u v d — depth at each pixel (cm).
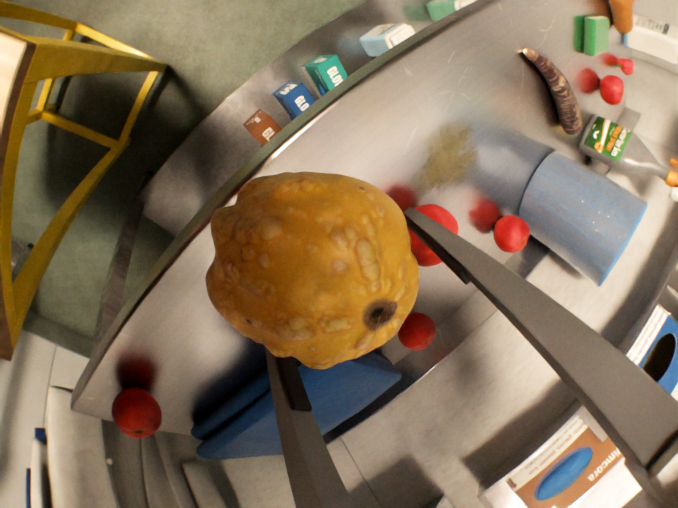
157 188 65.7
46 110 42.2
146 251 95.9
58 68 10.1
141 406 21.3
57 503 15.6
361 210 6.9
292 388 8.8
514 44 21.8
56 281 76.4
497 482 28.3
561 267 47.5
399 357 53.7
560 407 35.4
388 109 20.8
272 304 6.7
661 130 42.3
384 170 24.4
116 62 21.7
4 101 6.0
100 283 90.1
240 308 7.2
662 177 29.5
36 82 8.4
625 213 26.9
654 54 26.2
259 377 32.4
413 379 51.2
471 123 25.9
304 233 6.7
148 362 23.3
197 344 25.4
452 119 24.5
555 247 39.1
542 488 24.9
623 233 26.8
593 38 24.1
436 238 8.0
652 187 40.4
